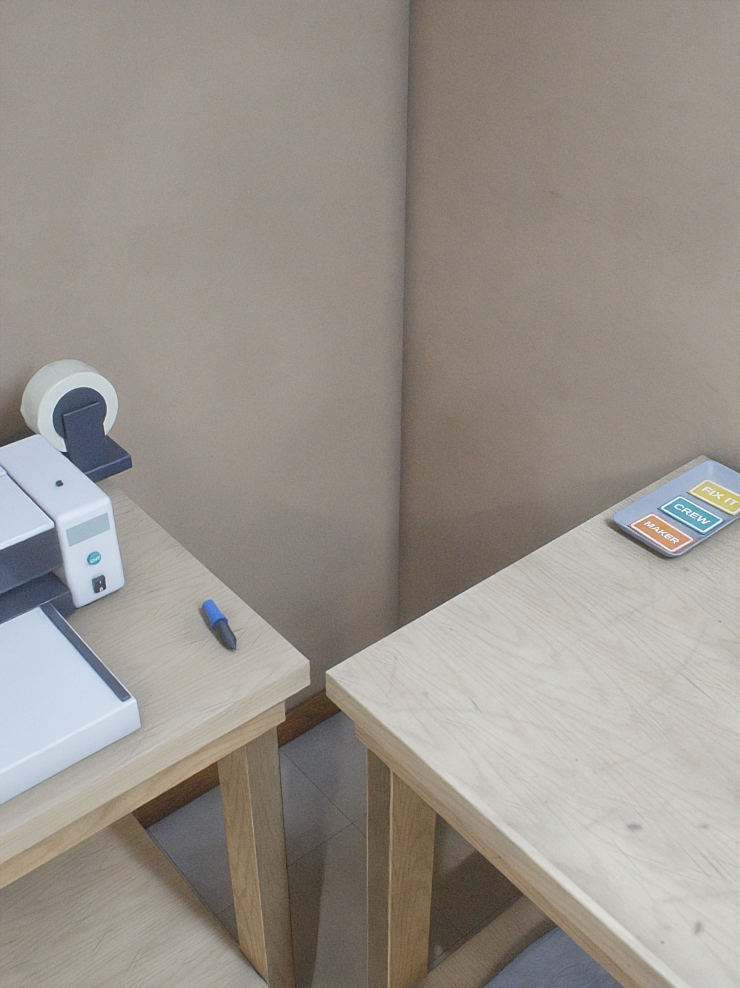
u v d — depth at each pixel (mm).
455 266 1724
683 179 1336
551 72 1432
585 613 1203
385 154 1687
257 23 1442
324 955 1845
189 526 1779
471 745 1050
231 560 1880
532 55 1446
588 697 1101
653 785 1011
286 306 1698
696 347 1417
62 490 1160
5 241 1354
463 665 1138
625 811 987
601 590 1235
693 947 879
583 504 1701
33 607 1151
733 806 992
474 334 1751
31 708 1035
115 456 1416
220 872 1976
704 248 1350
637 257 1436
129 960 1515
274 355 1729
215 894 1939
